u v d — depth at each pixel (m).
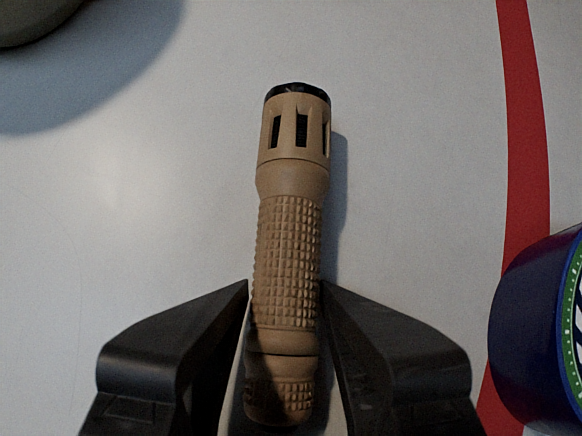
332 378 0.141
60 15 0.183
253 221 0.159
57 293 0.141
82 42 0.187
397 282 0.156
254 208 0.161
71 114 0.170
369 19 0.206
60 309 0.139
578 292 0.109
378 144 0.176
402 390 0.066
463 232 0.166
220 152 0.168
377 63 0.194
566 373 0.100
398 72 0.193
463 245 0.164
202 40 0.190
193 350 0.077
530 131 0.190
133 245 0.152
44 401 0.125
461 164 0.177
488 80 0.200
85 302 0.142
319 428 0.134
